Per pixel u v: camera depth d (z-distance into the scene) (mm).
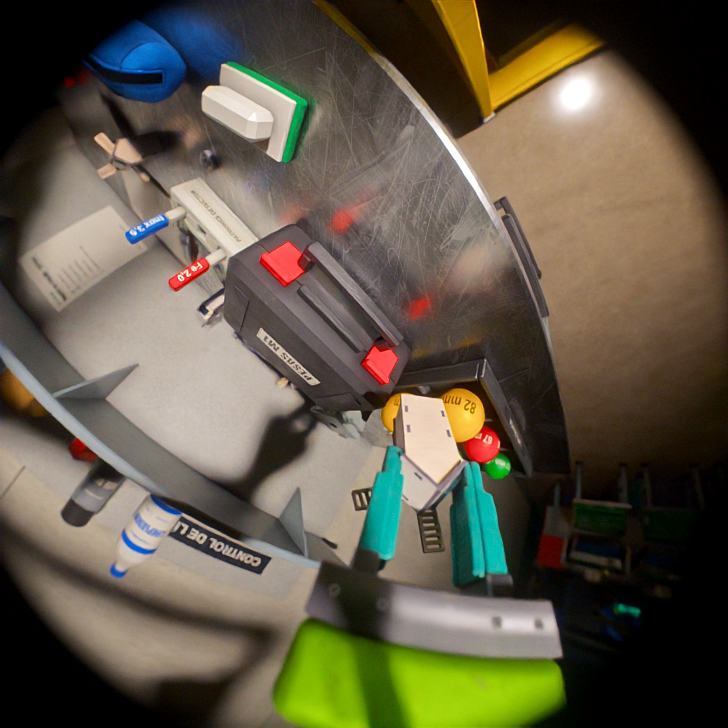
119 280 419
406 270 229
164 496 275
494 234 155
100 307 386
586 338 840
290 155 176
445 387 332
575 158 440
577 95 310
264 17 81
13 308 223
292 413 674
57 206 305
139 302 450
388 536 84
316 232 247
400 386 349
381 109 121
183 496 308
